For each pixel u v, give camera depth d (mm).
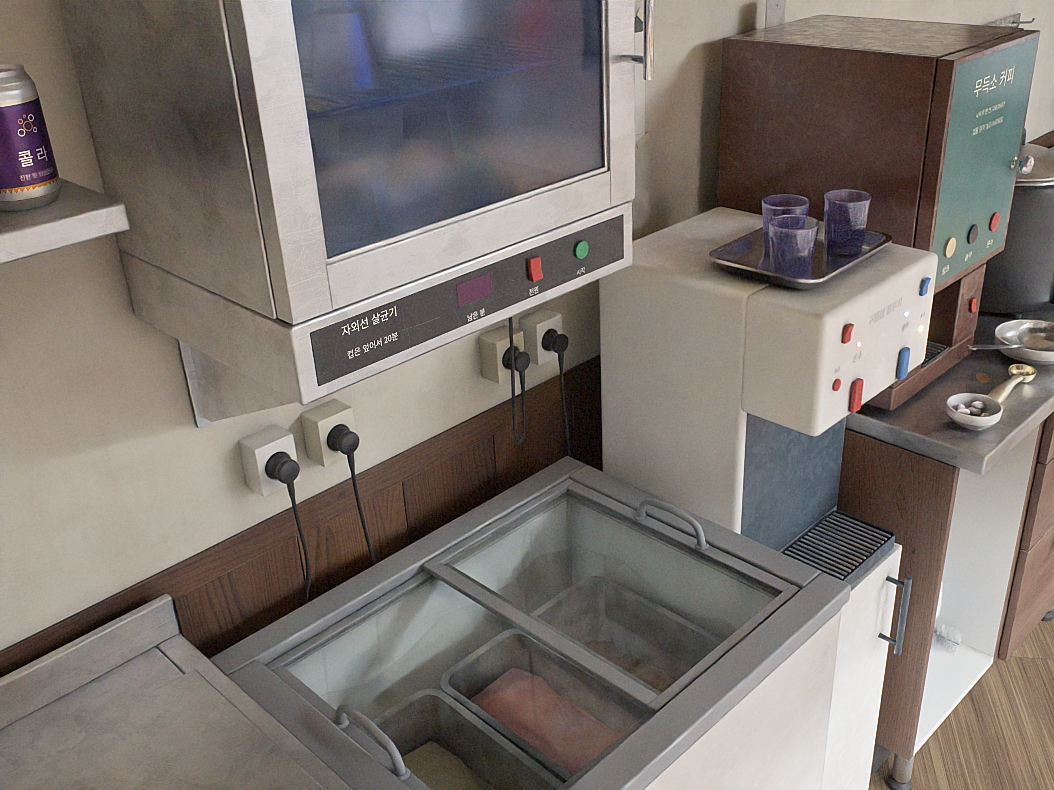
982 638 2316
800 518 1816
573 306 1828
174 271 1124
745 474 1628
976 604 2295
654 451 1734
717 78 1928
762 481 1675
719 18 1880
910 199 1684
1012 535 2173
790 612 1420
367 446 1582
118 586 1348
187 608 1438
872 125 1686
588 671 1351
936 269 1609
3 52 1069
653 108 1824
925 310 1624
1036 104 3040
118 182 1146
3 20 1060
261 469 1402
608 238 1276
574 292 1819
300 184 942
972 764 2236
